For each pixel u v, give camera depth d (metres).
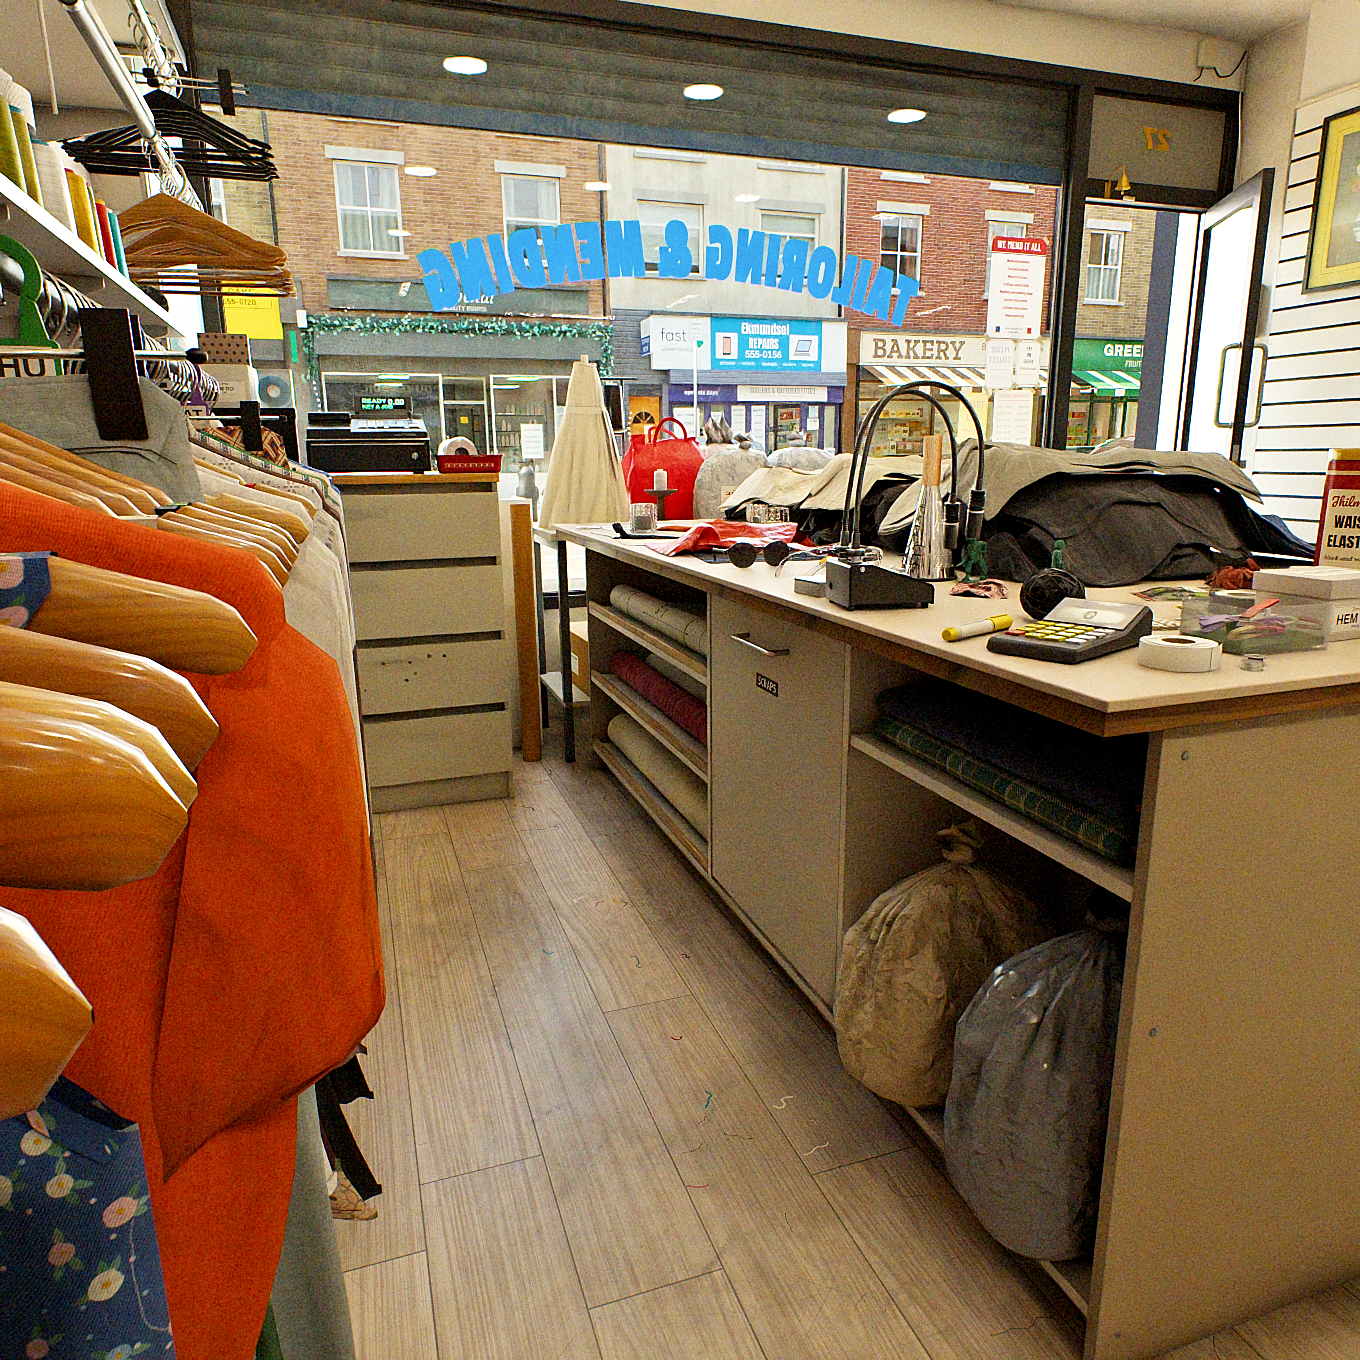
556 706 3.911
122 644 0.237
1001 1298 1.211
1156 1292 1.102
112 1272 0.268
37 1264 0.258
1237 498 1.790
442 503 2.724
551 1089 1.619
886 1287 1.228
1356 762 1.019
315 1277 0.669
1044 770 1.114
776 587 1.585
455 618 2.806
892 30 3.765
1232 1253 1.135
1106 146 4.219
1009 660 1.015
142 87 2.409
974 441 1.763
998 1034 1.163
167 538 0.271
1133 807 1.010
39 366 0.777
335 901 0.304
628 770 2.971
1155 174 4.332
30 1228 0.255
